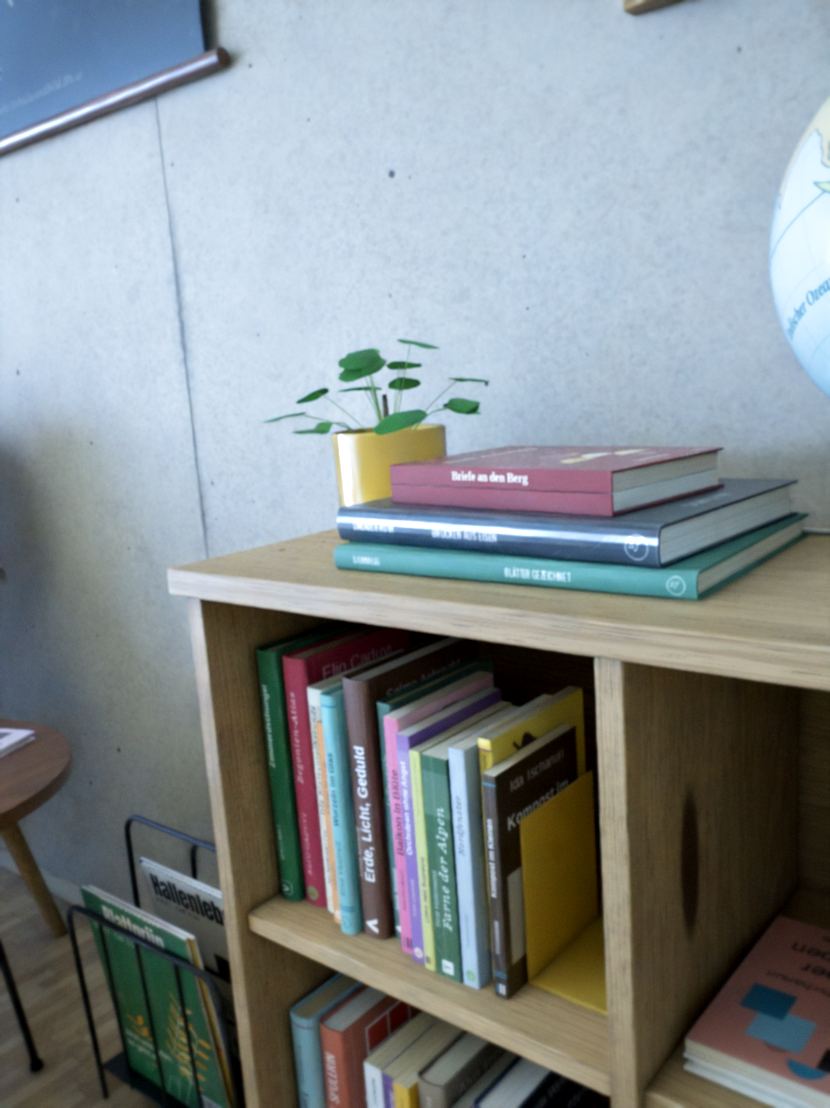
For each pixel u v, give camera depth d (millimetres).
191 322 1301
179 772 1525
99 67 1296
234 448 1295
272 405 1232
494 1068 884
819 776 852
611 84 873
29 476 1643
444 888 769
